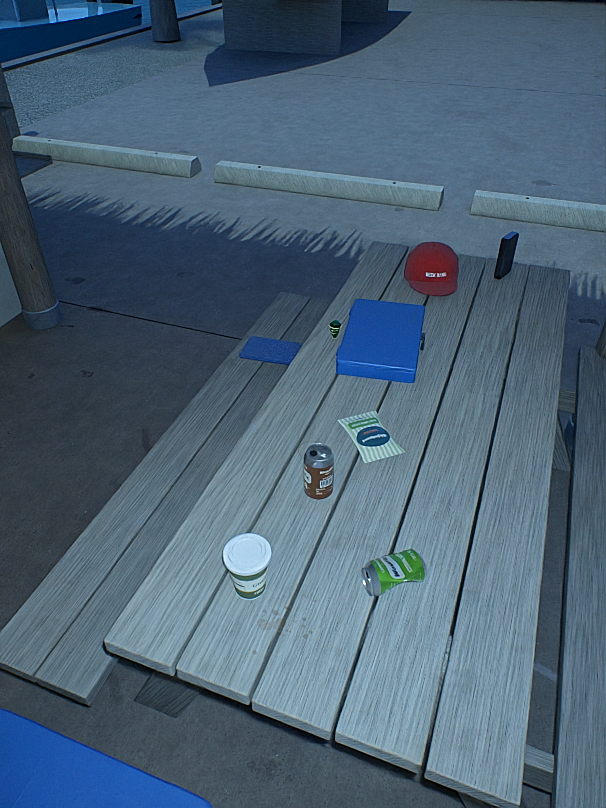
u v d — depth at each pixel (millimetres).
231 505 1354
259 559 1107
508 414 1586
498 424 1556
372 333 1796
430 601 1165
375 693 1031
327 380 1704
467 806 1390
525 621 1131
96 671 1375
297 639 1107
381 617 1140
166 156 5155
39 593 1532
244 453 1482
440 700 1023
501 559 1238
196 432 1992
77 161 5425
